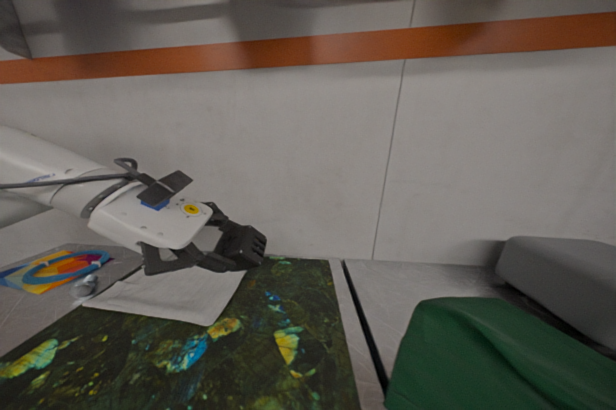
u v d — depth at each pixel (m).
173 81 0.372
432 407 0.180
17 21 0.366
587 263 0.248
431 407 0.180
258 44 0.335
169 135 0.407
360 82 0.336
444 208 0.389
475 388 0.194
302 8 0.313
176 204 0.245
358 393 0.193
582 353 0.228
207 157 0.413
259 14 0.322
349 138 0.368
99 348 0.238
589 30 0.281
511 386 0.195
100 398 0.189
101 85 0.390
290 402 0.185
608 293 0.220
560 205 0.362
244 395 0.190
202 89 0.370
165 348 0.238
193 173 0.429
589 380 0.201
